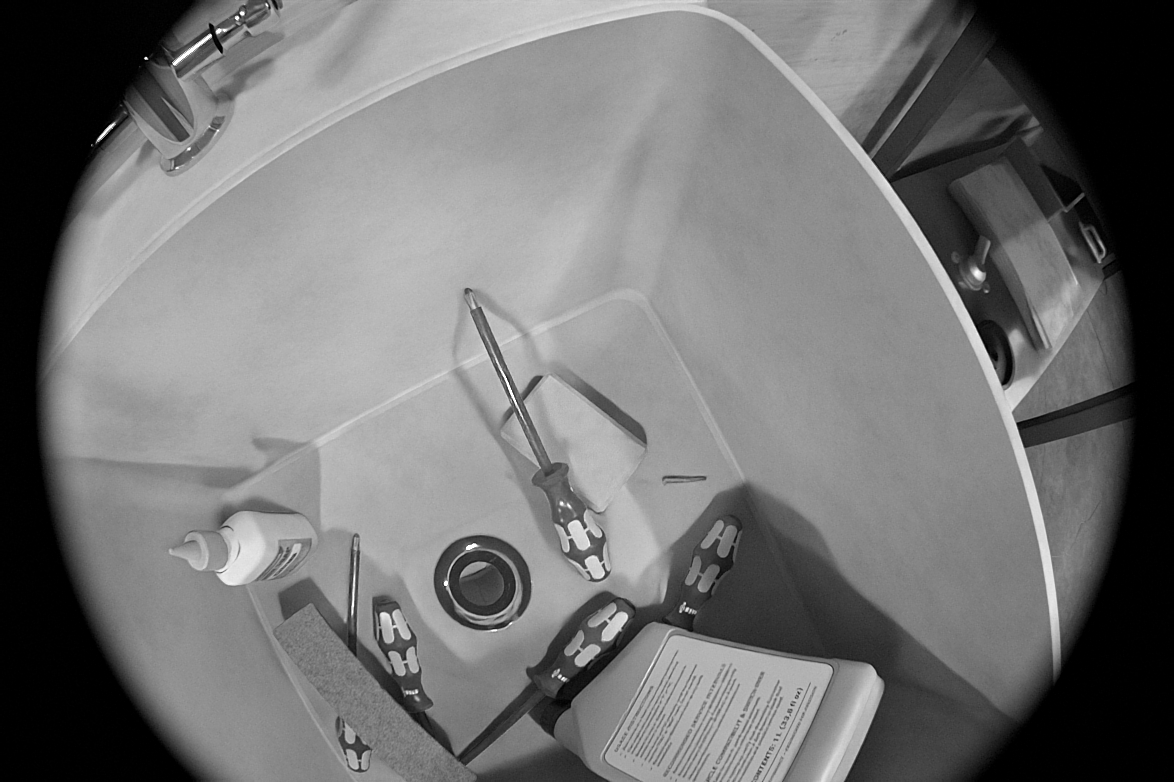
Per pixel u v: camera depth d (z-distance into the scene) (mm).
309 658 315
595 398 467
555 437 431
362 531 434
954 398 180
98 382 191
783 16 387
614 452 429
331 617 413
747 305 325
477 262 337
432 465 450
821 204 214
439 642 414
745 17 377
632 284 480
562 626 422
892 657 294
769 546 440
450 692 403
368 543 432
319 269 255
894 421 229
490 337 365
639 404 467
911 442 220
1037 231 871
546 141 258
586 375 472
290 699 370
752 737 247
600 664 414
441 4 194
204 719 239
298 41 191
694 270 372
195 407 286
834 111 629
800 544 392
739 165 258
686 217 345
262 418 358
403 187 237
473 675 408
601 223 368
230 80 186
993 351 823
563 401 438
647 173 328
